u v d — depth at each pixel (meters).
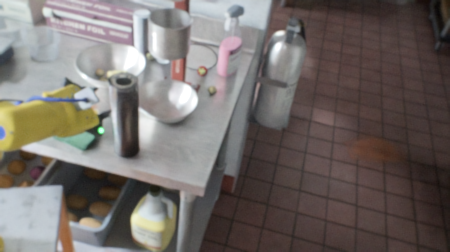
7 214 1.295
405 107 3.073
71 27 1.669
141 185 2.010
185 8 1.283
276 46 1.740
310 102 3.011
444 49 3.711
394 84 3.266
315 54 3.466
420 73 3.408
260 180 2.451
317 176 2.514
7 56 1.520
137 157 1.273
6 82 1.459
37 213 1.307
